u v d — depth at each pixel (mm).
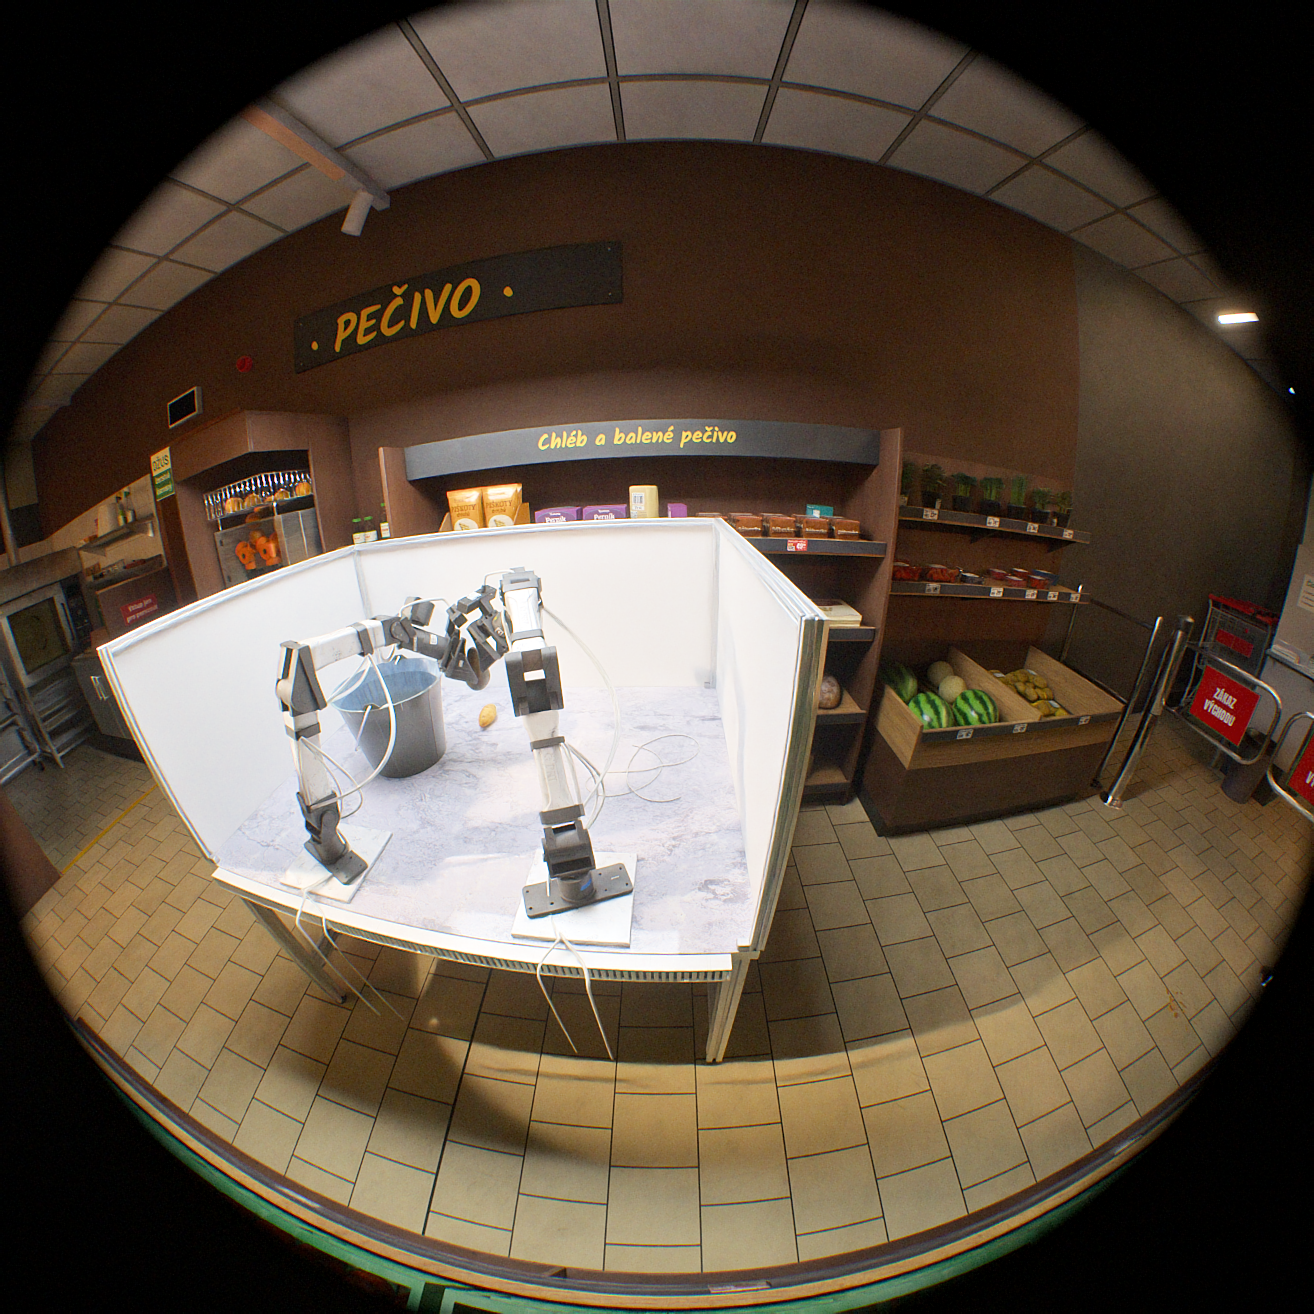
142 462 1581
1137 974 776
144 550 1826
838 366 1568
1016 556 1853
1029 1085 637
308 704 664
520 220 1296
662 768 1099
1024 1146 487
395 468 1372
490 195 1227
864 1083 803
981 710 1518
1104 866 1245
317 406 1600
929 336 1467
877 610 1547
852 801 1908
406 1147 620
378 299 1390
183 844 1412
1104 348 1326
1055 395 1497
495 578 1374
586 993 1138
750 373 1603
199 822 674
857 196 1200
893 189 1157
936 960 1115
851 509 1716
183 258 885
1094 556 1832
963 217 1167
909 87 596
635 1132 745
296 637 1069
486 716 1272
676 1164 663
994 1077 702
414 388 1607
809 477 1761
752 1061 918
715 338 1544
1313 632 792
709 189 1239
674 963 616
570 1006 1094
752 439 1409
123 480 1607
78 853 1080
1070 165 621
